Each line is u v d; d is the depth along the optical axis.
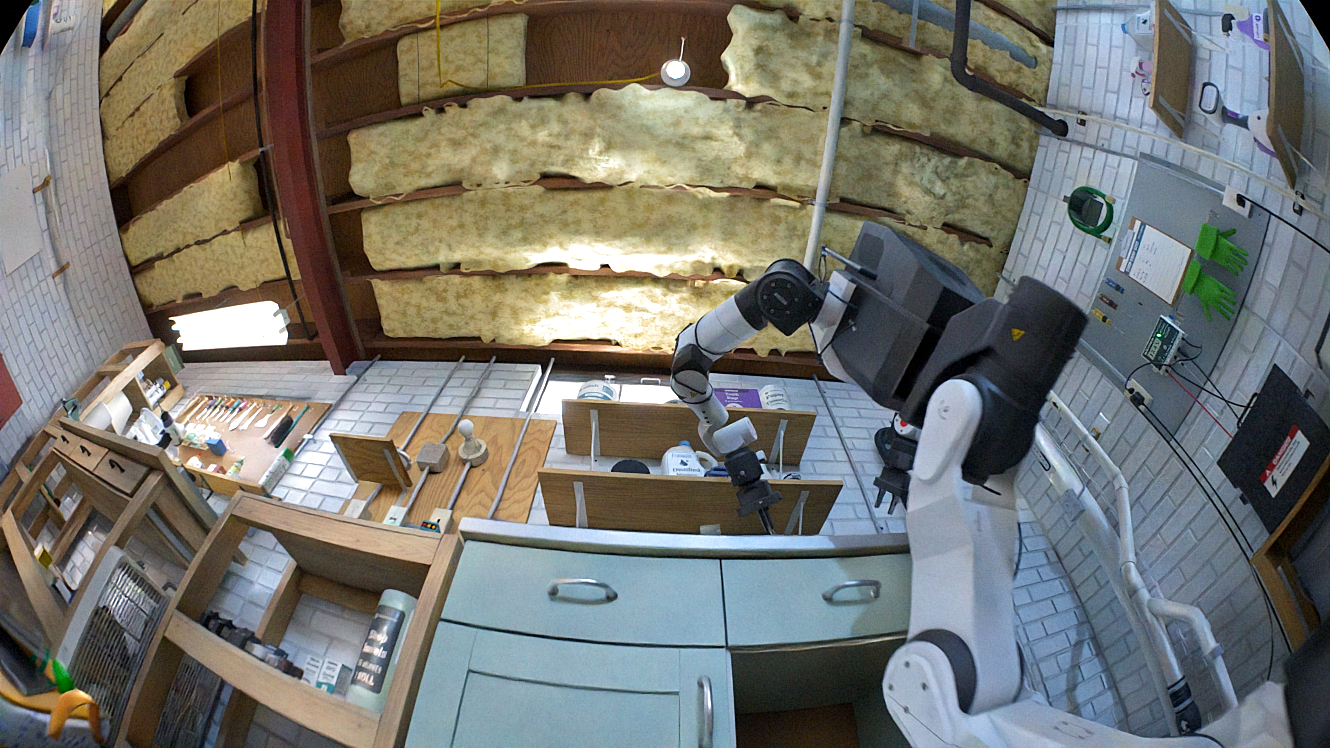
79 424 0.615
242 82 1.111
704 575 0.682
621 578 0.669
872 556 0.715
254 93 1.029
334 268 1.722
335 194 1.675
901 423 1.054
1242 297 0.395
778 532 1.369
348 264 1.869
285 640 0.860
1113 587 0.856
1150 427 0.847
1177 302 0.656
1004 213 1.529
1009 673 0.346
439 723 0.441
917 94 1.259
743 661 0.623
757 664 0.636
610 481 1.215
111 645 0.288
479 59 1.251
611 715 0.496
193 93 0.999
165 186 1.325
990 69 1.106
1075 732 0.211
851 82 1.269
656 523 1.337
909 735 0.355
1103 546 0.937
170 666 0.401
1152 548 0.769
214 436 1.390
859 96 1.299
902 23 1.077
